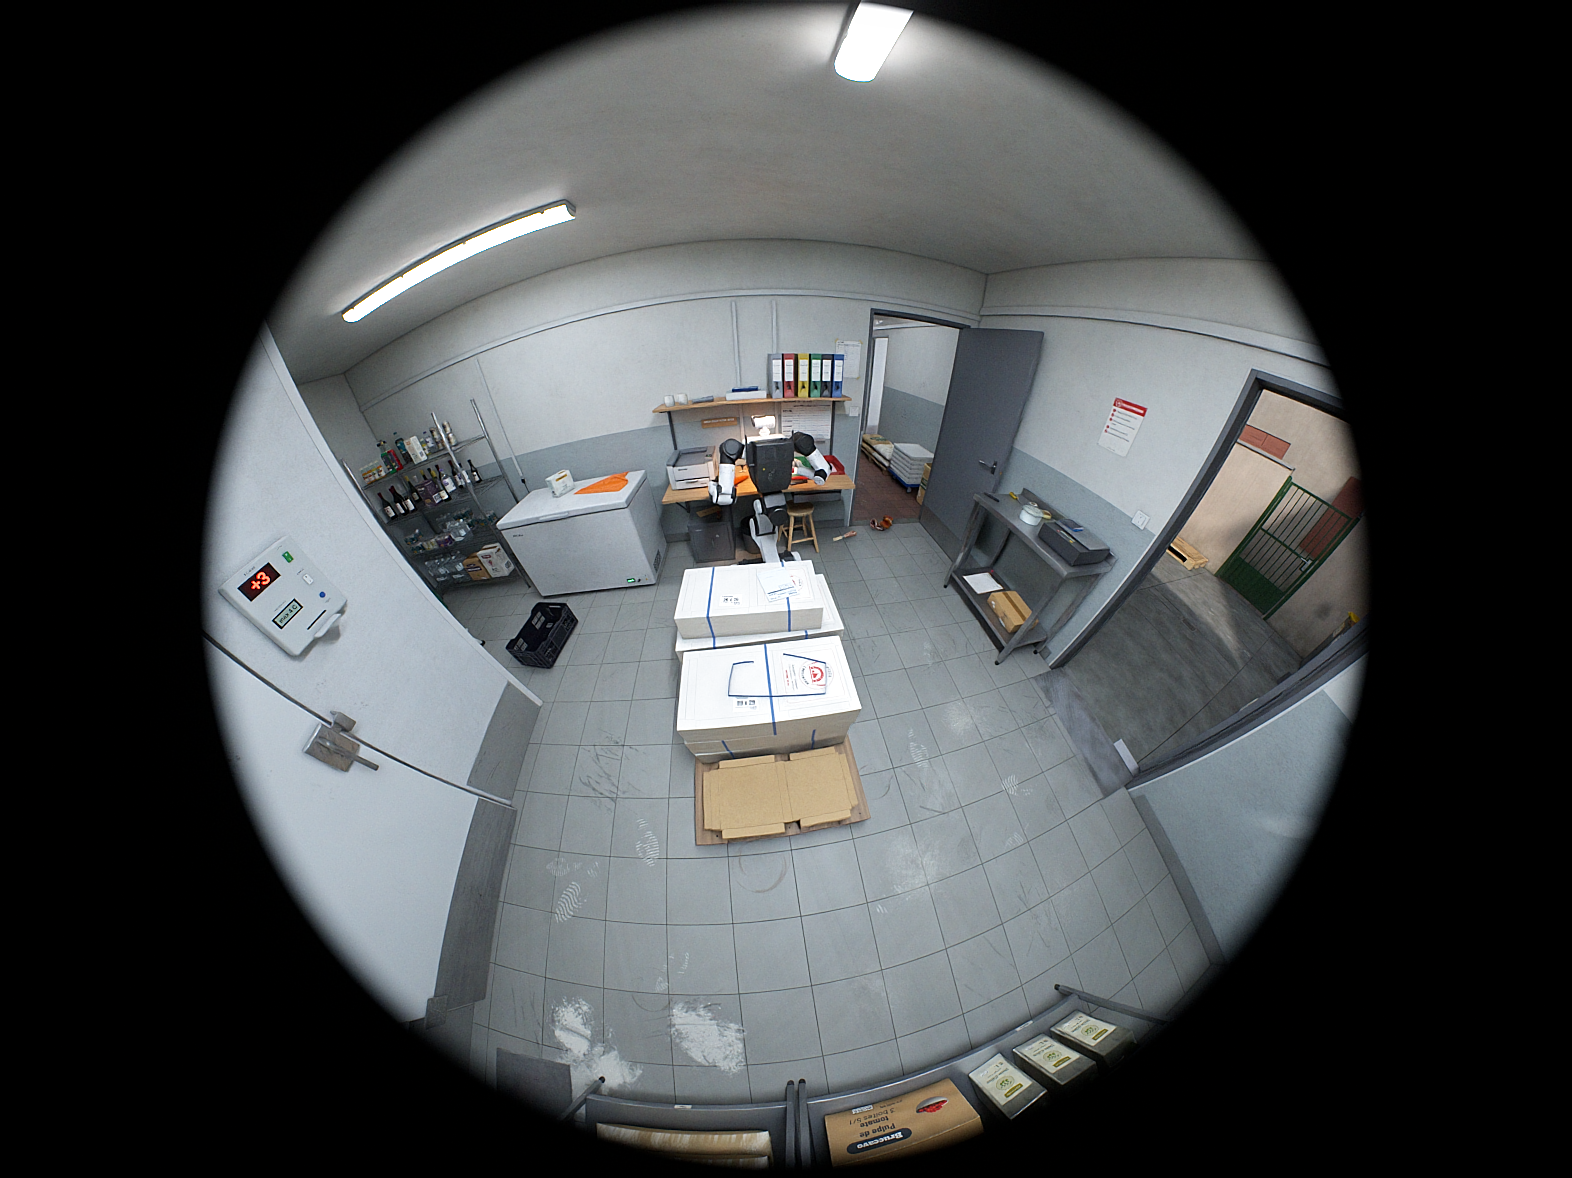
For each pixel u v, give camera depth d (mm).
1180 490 842
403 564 800
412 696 773
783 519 1734
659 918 883
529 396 1823
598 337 1682
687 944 813
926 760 1436
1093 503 1365
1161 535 976
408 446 1420
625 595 2443
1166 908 557
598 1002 567
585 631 2135
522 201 536
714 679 1204
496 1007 420
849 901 962
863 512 3463
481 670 1197
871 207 960
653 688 1794
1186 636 1841
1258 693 1195
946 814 1212
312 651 404
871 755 1483
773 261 1535
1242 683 1322
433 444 1746
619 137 397
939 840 1123
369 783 470
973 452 2199
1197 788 689
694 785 1367
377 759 527
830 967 755
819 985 701
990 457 2013
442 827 685
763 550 2186
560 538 2026
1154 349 763
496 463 2096
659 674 1874
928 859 1064
